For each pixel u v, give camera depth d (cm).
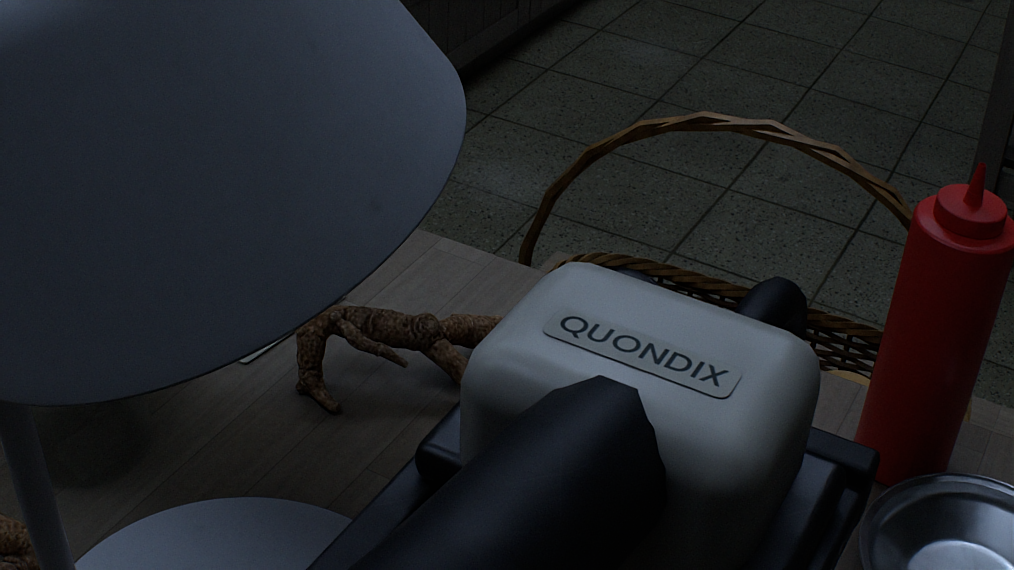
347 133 34.7
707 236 258.1
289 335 76.3
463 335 72.3
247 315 33.7
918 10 367.9
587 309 26.1
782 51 335.5
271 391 72.0
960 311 60.1
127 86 31.1
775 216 265.7
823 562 26.1
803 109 307.6
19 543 58.1
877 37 348.1
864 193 275.6
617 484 22.1
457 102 39.7
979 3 377.5
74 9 30.1
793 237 259.3
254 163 32.9
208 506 61.9
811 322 118.8
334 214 34.4
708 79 318.4
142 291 32.8
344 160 34.6
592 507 21.3
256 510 61.8
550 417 22.9
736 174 279.4
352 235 34.8
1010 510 64.1
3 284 33.0
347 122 34.7
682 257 251.3
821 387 74.3
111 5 30.4
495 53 321.3
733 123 95.9
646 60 325.8
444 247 84.8
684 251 253.1
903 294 62.1
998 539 63.5
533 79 313.5
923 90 321.4
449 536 19.4
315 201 34.1
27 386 34.4
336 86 34.5
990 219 58.5
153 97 31.4
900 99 315.9
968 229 58.6
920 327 61.6
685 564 24.4
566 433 22.4
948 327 60.8
